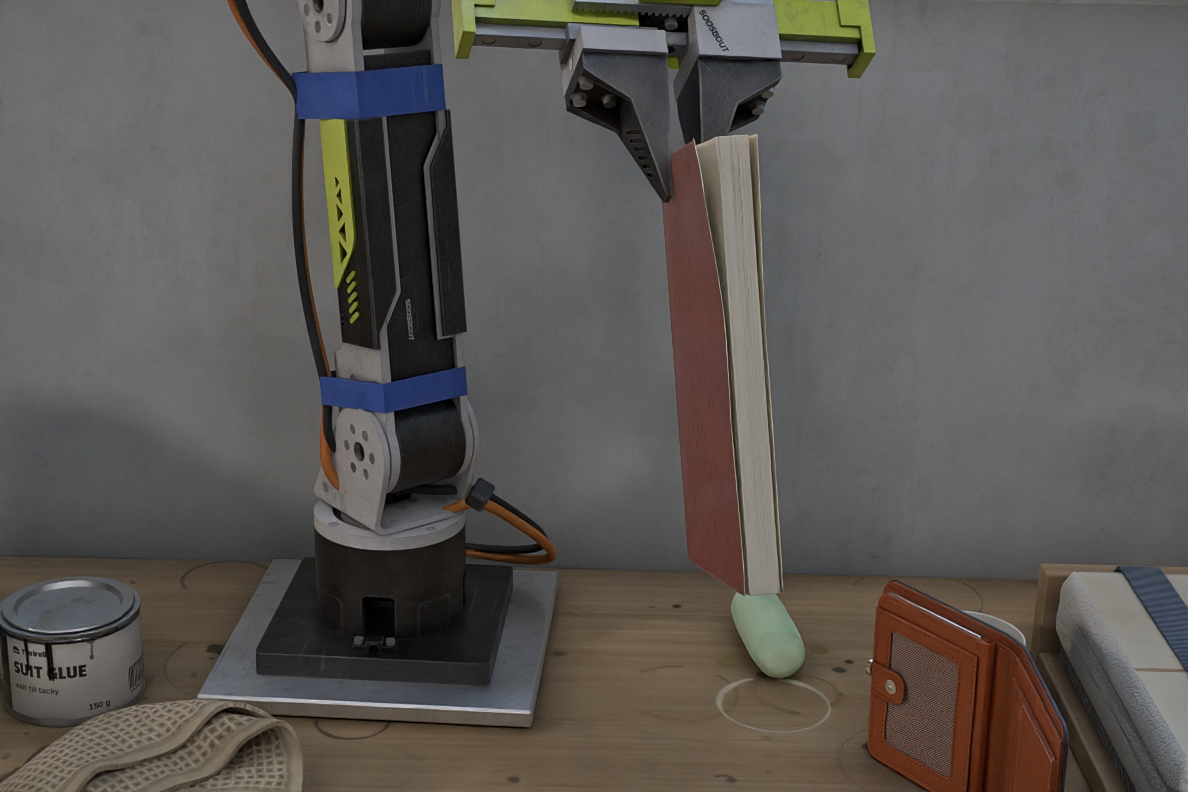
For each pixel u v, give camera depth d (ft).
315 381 4.100
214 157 3.936
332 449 3.643
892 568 4.249
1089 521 4.210
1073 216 3.978
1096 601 3.498
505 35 2.568
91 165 3.942
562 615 4.004
